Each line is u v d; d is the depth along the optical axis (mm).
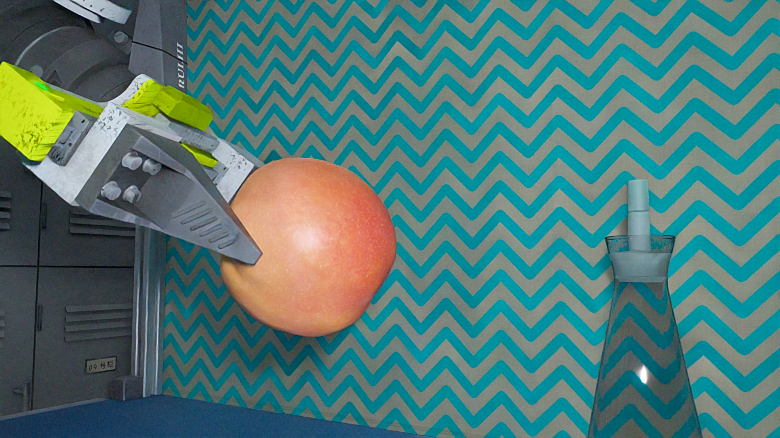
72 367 1300
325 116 734
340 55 729
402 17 689
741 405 499
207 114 320
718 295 513
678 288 528
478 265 623
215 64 835
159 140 243
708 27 530
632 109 557
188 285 833
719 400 507
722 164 518
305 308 266
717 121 522
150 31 304
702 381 514
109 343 1377
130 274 1430
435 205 652
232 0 827
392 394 663
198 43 855
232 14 825
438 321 641
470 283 626
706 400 512
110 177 232
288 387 735
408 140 674
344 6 731
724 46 523
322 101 738
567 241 579
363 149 703
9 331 1192
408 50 682
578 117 582
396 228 674
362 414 680
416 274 658
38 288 1244
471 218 630
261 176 274
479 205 627
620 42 567
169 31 311
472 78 640
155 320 845
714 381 510
